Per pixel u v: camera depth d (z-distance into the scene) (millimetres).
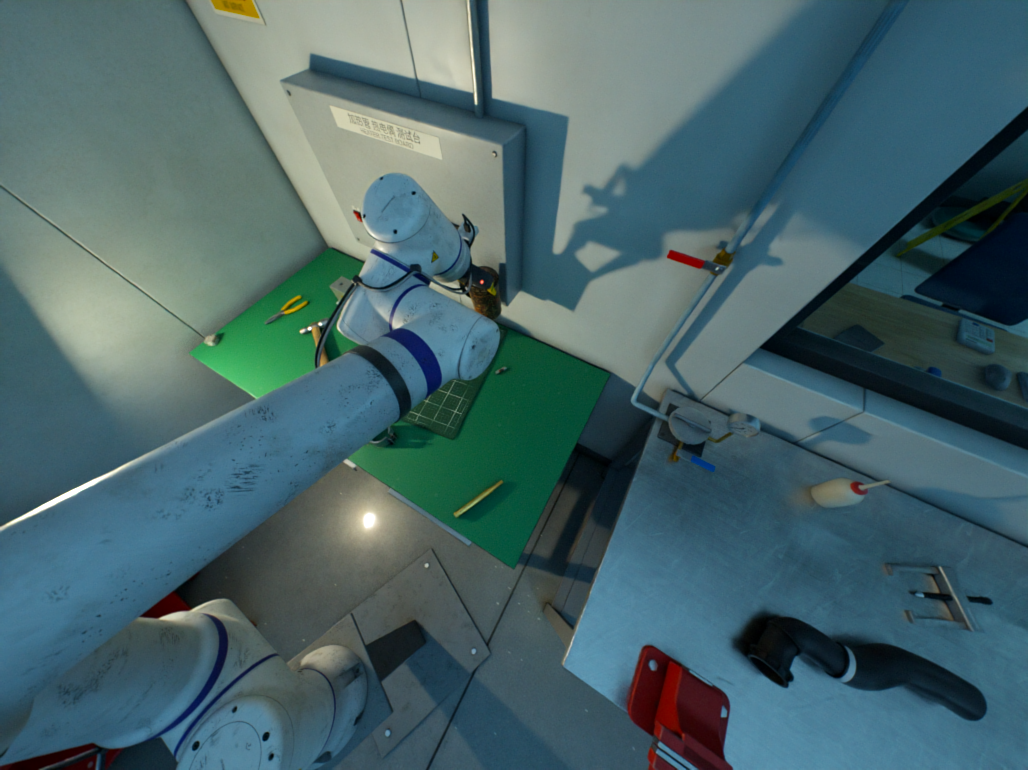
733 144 489
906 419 709
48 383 872
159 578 218
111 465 1071
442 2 537
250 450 258
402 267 477
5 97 654
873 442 766
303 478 289
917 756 586
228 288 1145
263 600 1402
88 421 975
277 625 1358
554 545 1516
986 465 670
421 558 1476
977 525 797
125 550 204
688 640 669
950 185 459
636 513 795
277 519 1569
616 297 823
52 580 184
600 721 1214
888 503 809
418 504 851
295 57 761
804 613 694
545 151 636
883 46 363
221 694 531
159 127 847
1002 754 588
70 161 753
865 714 614
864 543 763
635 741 1188
